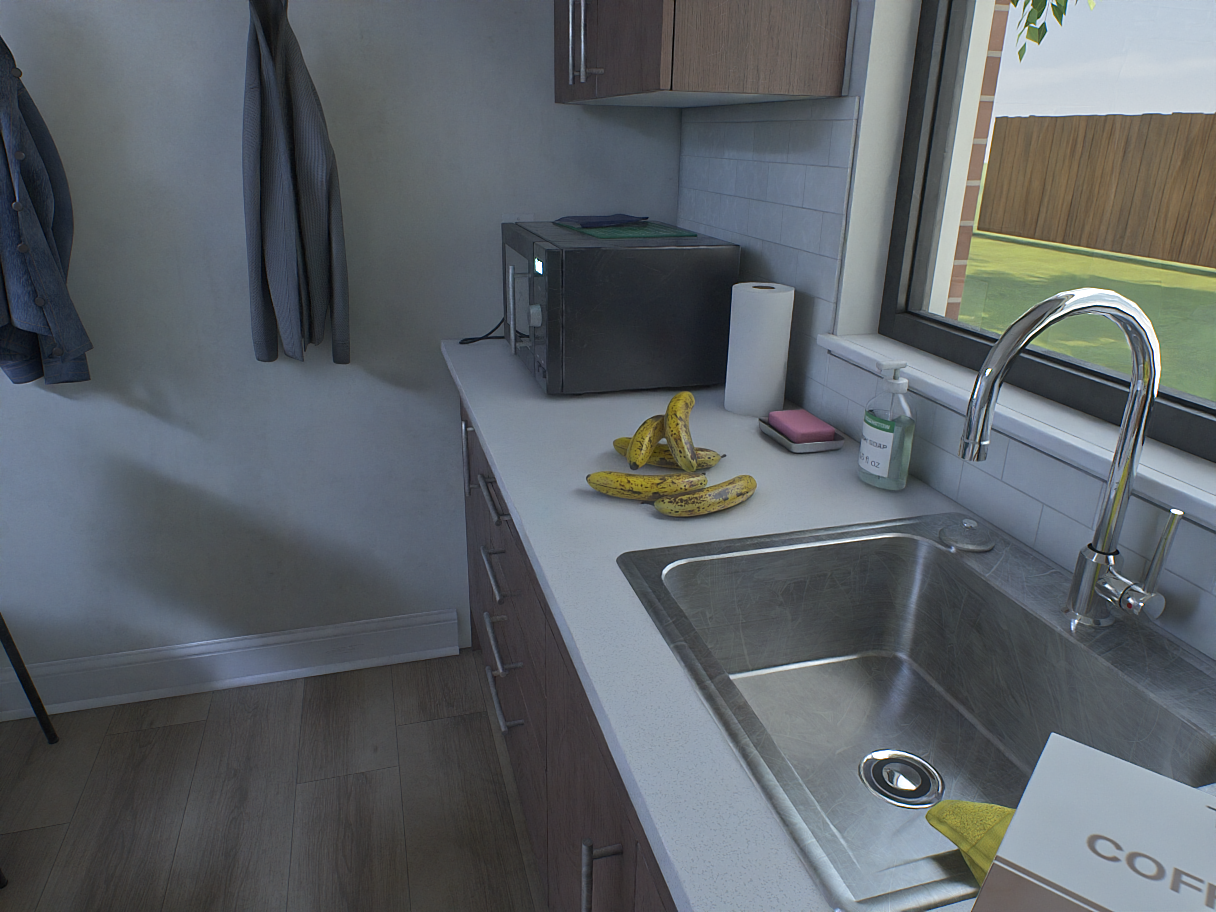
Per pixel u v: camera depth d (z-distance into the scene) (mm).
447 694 2204
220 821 1785
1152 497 868
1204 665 821
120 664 2120
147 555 2059
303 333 1827
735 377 1536
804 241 1536
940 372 1250
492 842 1746
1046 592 953
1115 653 841
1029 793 428
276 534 2133
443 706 2158
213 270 1881
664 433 1284
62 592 2031
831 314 1468
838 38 1337
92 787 1869
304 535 2155
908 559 1093
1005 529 1101
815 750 950
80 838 1734
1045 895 370
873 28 1301
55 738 1999
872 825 848
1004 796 888
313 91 1769
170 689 2174
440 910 1591
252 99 1665
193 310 1897
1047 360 1147
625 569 983
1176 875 381
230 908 1586
